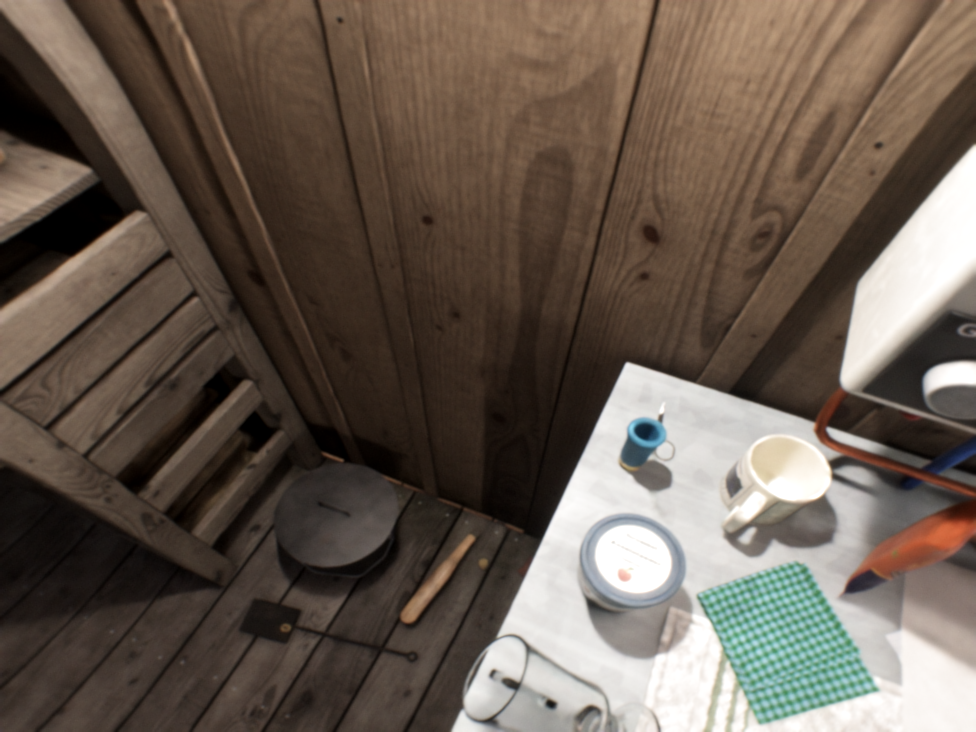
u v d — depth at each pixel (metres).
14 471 1.554
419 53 0.544
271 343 1.221
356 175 0.700
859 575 0.583
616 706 0.554
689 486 0.691
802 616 0.604
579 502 0.673
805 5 0.401
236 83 0.660
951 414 0.416
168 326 0.962
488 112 0.569
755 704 0.552
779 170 0.506
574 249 0.674
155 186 0.825
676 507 0.675
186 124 0.751
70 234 1.161
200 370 1.077
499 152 0.603
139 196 0.809
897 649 0.591
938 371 0.407
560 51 0.493
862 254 0.541
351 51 0.560
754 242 0.576
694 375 0.780
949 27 0.381
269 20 0.574
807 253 0.554
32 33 0.633
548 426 1.056
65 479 0.890
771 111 0.468
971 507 0.499
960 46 0.386
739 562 0.640
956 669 0.581
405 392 1.150
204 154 0.789
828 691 0.562
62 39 0.654
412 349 0.997
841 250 0.547
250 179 0.796
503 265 0.743
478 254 0.744
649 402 0.758
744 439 0.731
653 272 0.658
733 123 0.488
